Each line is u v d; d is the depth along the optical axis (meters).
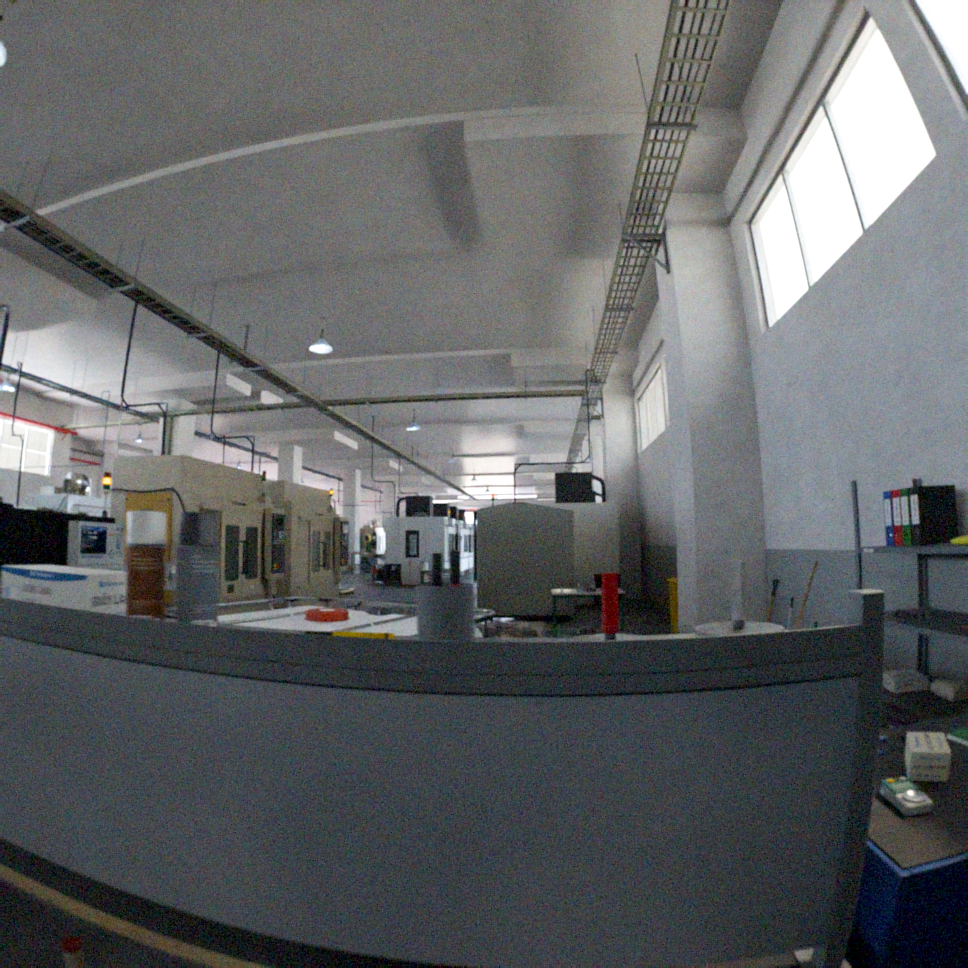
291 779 0.615
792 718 0.560
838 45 2.847
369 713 0.617
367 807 0.600
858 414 3.439
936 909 0.494
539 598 9.568
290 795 0.611
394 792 0.600
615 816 0.568
